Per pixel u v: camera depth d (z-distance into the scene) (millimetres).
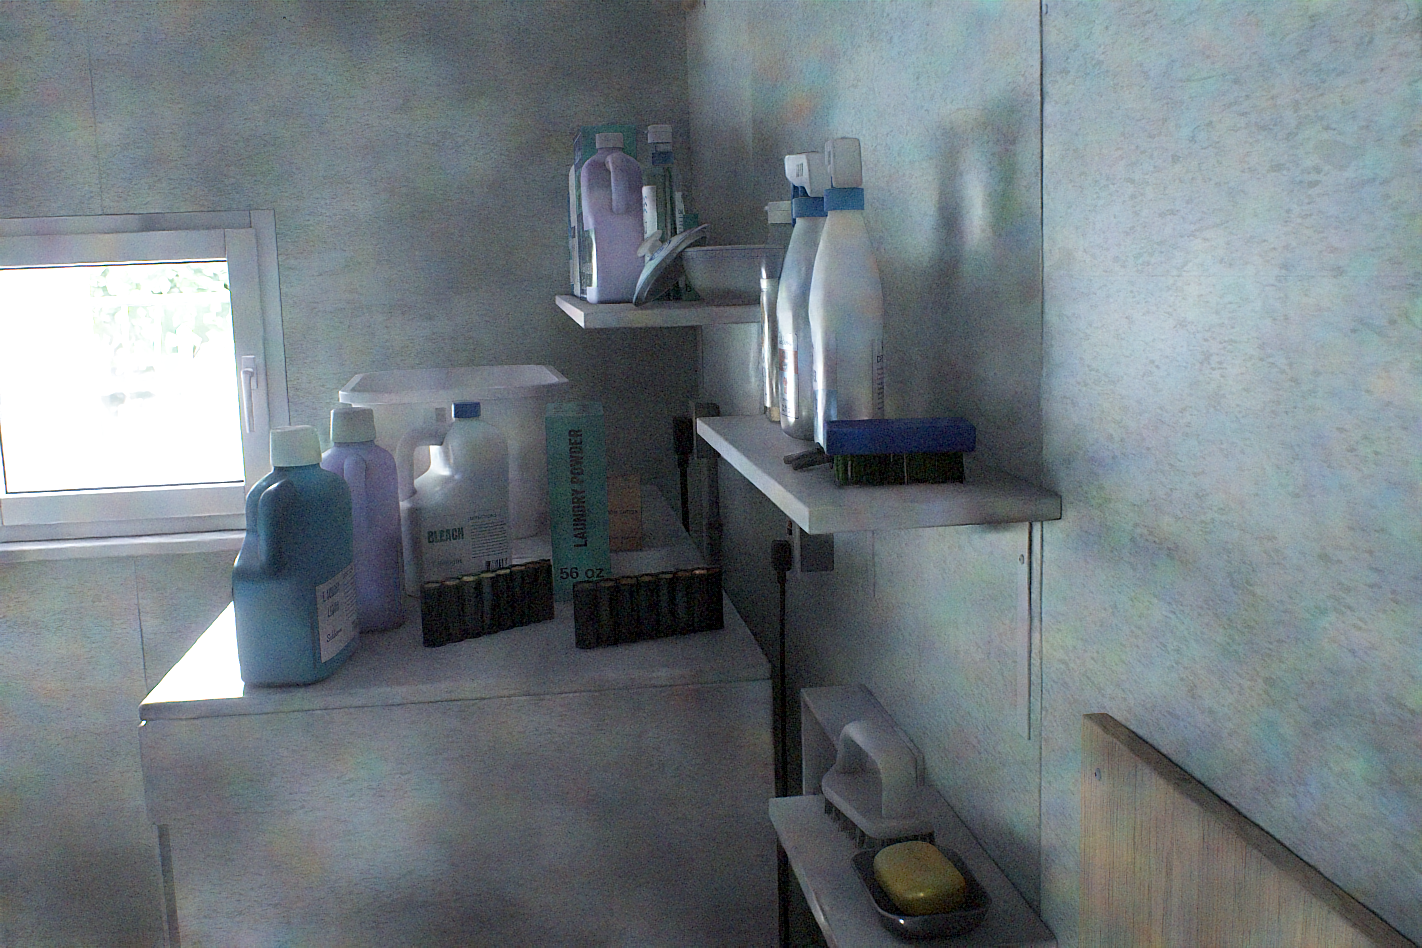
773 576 2142
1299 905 630
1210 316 727
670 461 2997
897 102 1306
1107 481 870
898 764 1125
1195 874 733
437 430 1976
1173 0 747
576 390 2950
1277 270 658
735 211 2336
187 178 2788
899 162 1311
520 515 2362
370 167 2831
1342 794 625
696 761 1586
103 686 2907
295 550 1562
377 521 1778
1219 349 719
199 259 2791
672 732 1577
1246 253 686
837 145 1121
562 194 2889
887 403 1402
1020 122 988
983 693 1139
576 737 1564
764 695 1586
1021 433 1020
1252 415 689
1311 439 637
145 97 2755
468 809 1559
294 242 2832
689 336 2965
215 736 1510
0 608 2857
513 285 2902
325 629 1558
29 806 2921
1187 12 732
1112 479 863
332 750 1530
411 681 1552
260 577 1526
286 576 1526
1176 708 789
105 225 2778
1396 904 587
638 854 1593
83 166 2758
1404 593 572
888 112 1340
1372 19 572
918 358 1281
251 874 1537
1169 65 757
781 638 1725
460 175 2857
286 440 1604
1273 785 685
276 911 1547
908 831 1118
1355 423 601
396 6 2794
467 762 1551
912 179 1270
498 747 1554
